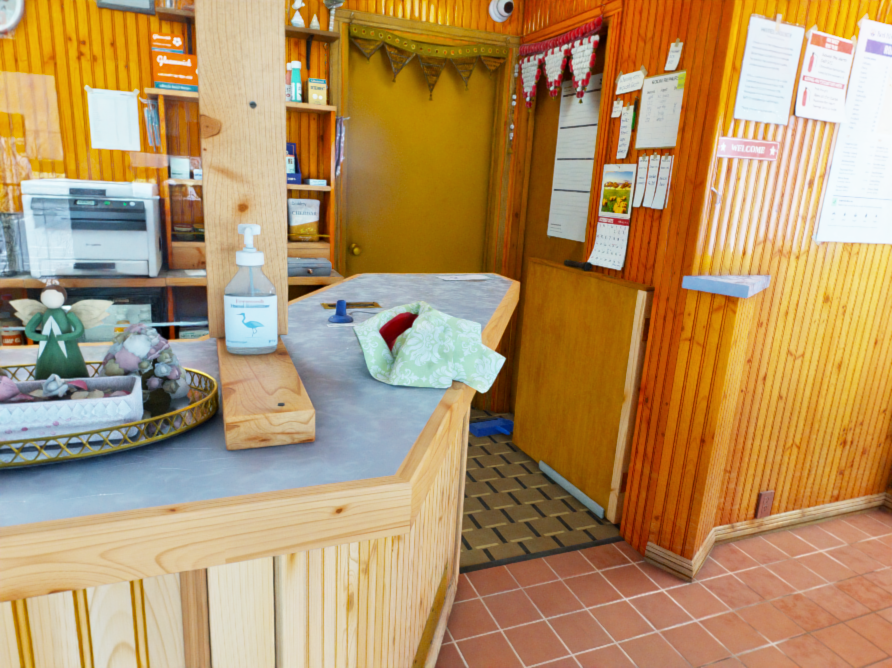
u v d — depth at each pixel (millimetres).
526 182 3325
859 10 1999
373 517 557
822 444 2515
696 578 2190
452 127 3254
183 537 496
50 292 660
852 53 2032
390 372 861
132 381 644
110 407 580
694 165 1983
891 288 2420
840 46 2005
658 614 1992
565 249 3025
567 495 2726
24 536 453
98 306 703
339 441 643
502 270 3467
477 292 1550
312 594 746
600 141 2565
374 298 1400
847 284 2318
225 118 795
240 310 774
